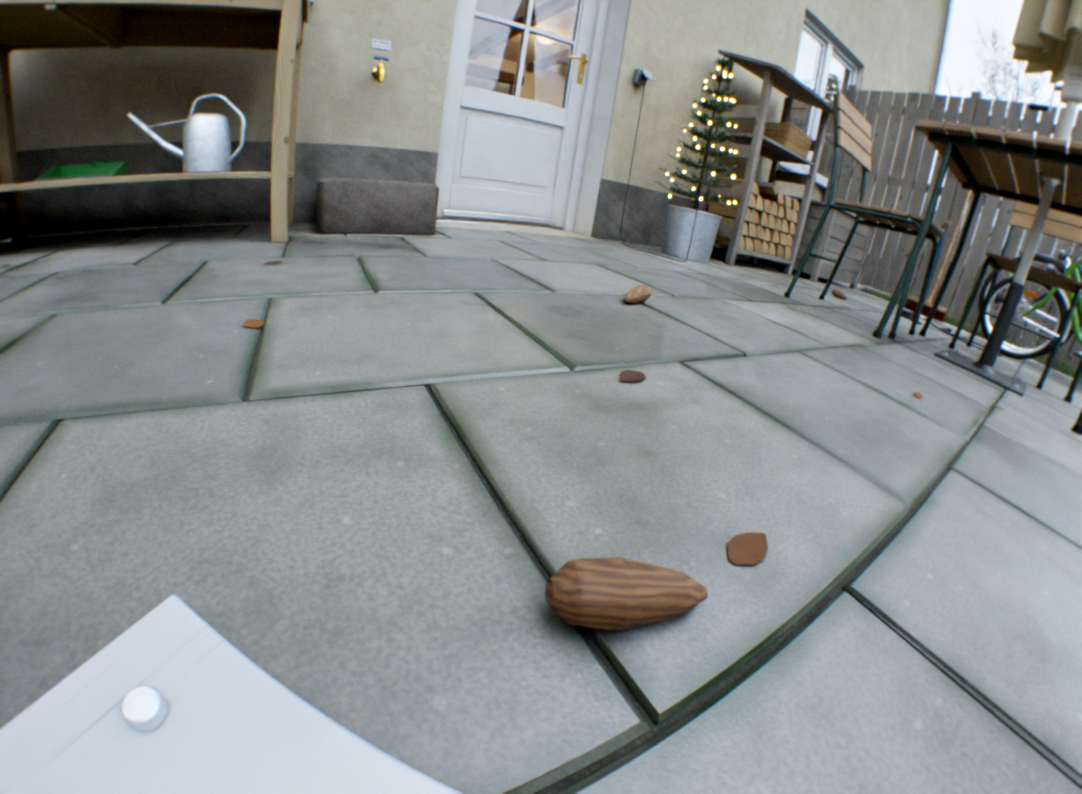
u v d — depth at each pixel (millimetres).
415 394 453
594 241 2253
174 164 1330
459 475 342
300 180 1624
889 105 2658
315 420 377
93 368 377
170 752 111
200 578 202
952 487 412
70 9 632
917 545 311
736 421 503
